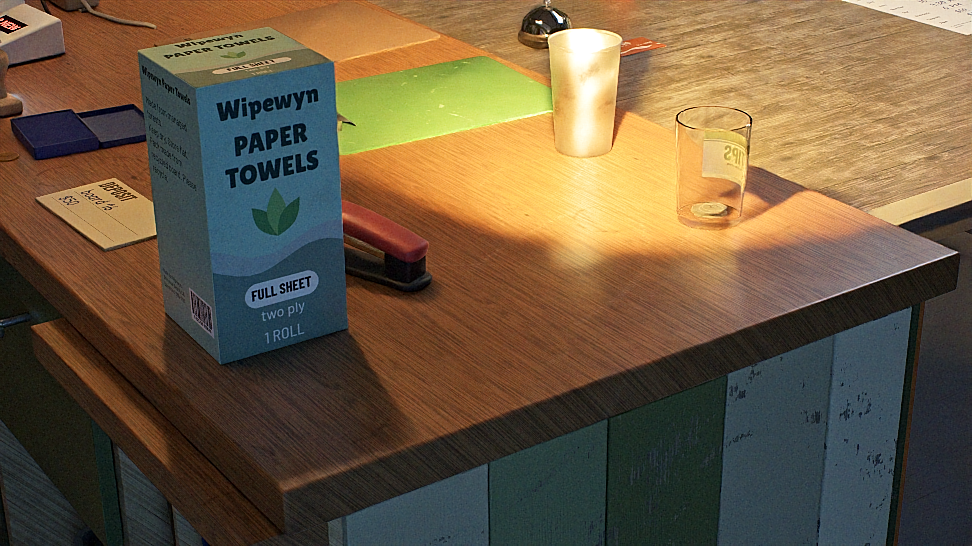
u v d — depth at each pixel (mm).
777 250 1535
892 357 1522
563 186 1688
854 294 1455
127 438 1336
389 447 1216
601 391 1312
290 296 1351
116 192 1676
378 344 1368
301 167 1312
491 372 1321
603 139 1758
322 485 1179
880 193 1837
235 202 1290
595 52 1703
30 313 1673
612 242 1556
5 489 2051
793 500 1514
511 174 1721
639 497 1386
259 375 1321
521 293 1456
